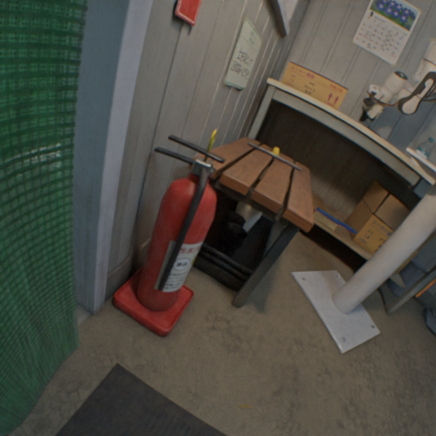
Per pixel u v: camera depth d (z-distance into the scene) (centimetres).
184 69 38.2
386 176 112.9
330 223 113.5
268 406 62.6
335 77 96.7
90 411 52.7
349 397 68.9
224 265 84.3
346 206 141.6
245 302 88.1
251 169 63.1
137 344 67.9
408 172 70.2
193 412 58.2
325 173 137.9
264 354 74.5
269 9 46.8
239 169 59.8
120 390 57.8
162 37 27.8
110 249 59.2
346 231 121.9
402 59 65.5
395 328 103.6
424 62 41.6
